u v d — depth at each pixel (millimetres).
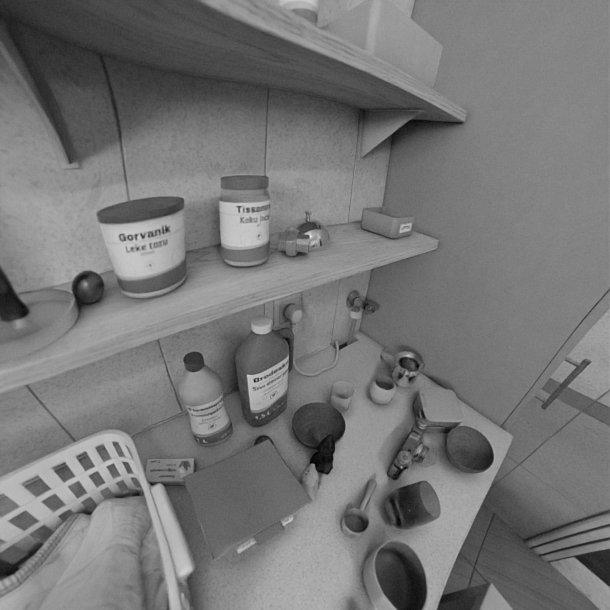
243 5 185
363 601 333
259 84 378
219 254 450
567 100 370
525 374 536
